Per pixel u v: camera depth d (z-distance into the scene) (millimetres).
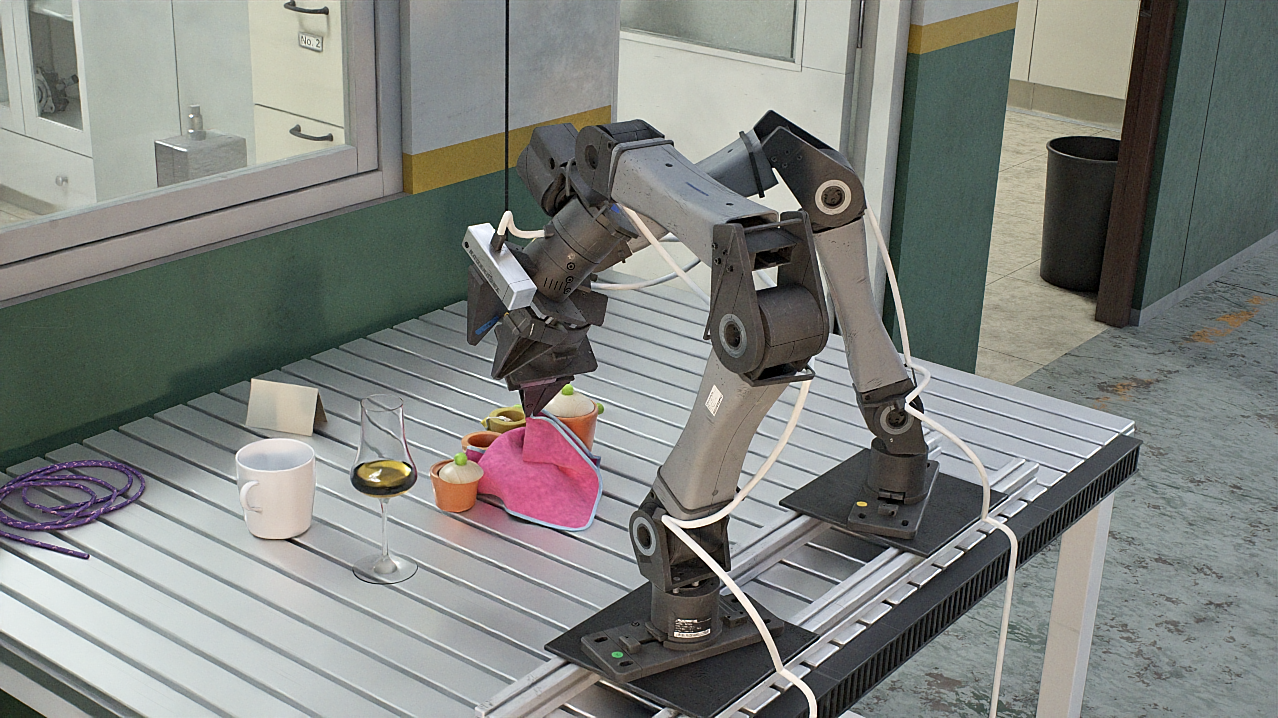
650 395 2276
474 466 1925
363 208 2447
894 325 3795
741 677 1578
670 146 1534
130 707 1567
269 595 1759
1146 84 4692
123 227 2169
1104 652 3294
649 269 4072
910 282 3799
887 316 3796
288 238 2352
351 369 2322
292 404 2126
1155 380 4587
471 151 2589
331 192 2418
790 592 1802
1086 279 5217
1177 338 4886
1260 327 4992
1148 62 4671
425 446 2103
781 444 1507
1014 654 3277
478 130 2589
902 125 3635
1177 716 3098
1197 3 4656
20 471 2004
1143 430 4278
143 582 1792
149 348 2218
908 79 3595
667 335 2478
